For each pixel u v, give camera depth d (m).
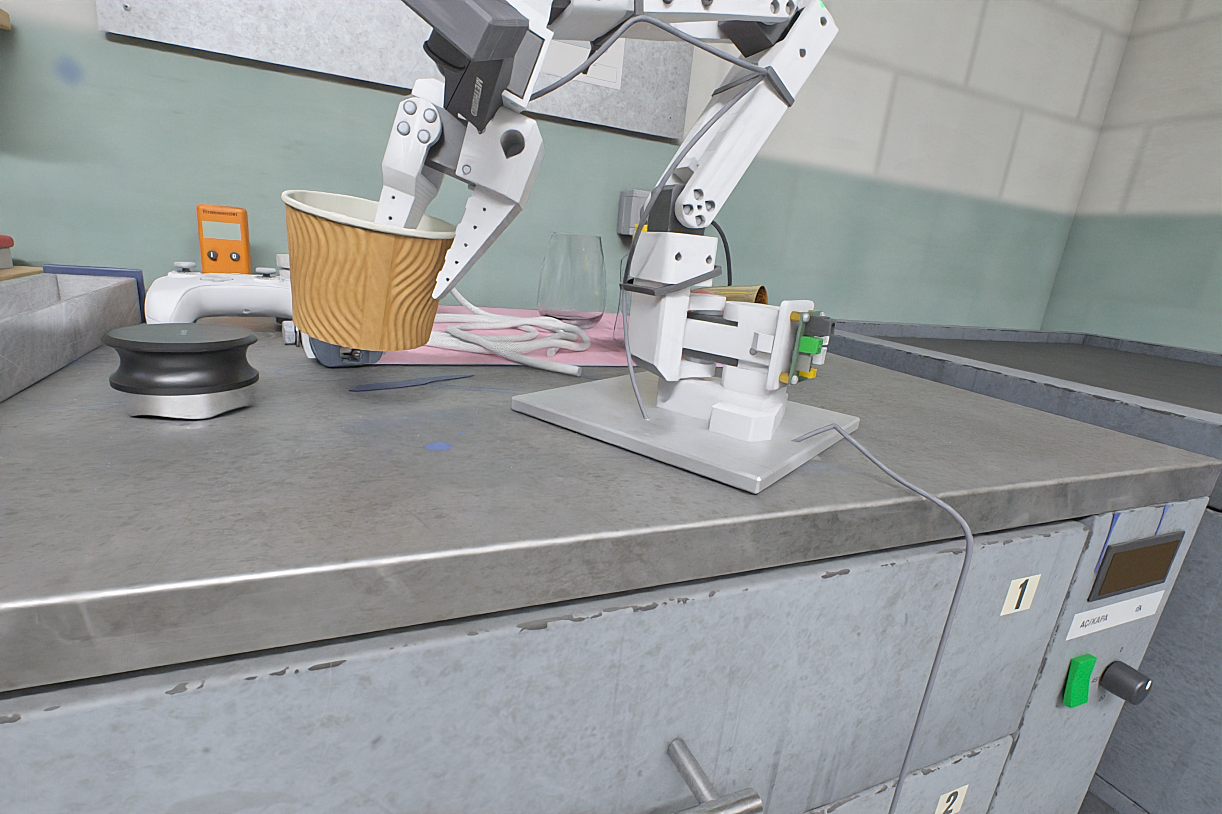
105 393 0.341
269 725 0.201
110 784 0.186
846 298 1.263
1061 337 1.324
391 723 0.220
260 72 0.763
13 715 0.171
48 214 0.723
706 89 1.004
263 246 0.820
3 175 0.697
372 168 0.844
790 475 0.317
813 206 1.160
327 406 0.357
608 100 0.931
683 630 0.266
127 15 0.688
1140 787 0.521
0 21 0.633
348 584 0.197
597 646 0.249
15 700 0.175
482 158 0.282
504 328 0.715
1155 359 1.171
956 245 1.345
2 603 0.161
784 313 0.324
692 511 0.260
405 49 0.805
